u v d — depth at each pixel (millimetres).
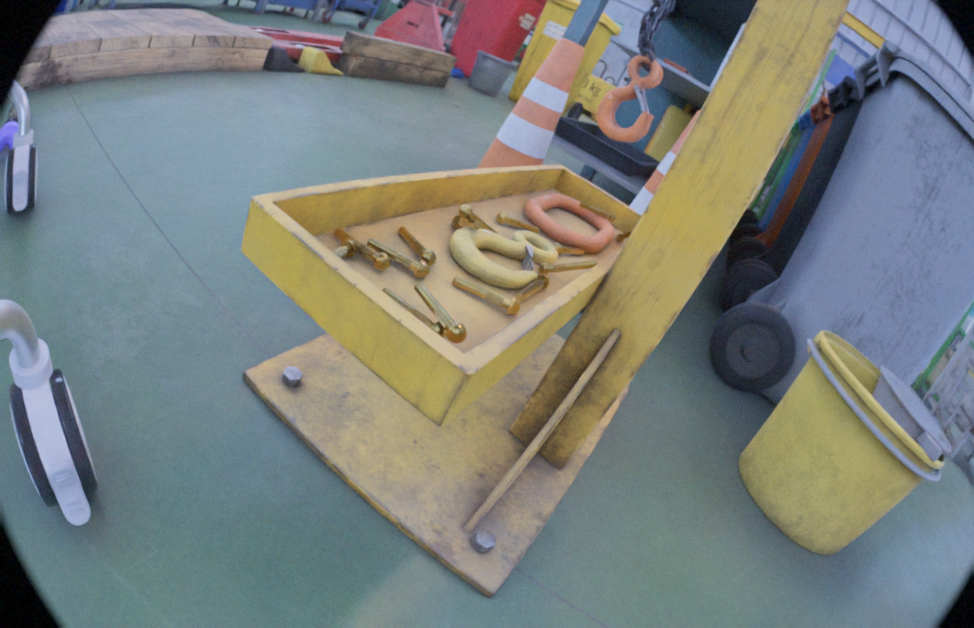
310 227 372
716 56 1573
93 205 562
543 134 1007
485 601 402
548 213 693
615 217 727
